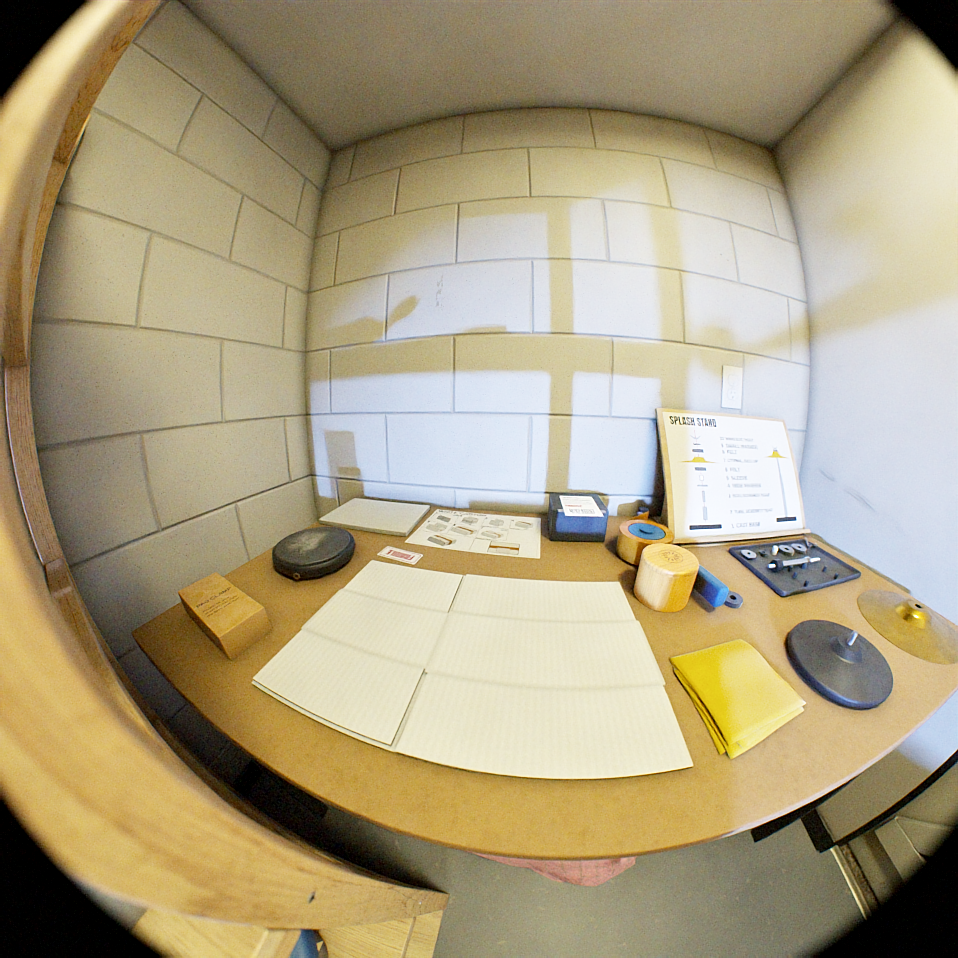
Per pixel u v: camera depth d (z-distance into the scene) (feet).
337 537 1.506
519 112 1.662
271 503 2.095
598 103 1.465
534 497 2.299
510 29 0.809
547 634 0.954
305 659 0.724
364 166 1.984
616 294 1.915
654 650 0.819
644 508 1.854
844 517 1.243
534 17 0.688
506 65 1.163
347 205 2.092
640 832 0.245
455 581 1.316
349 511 2.105
